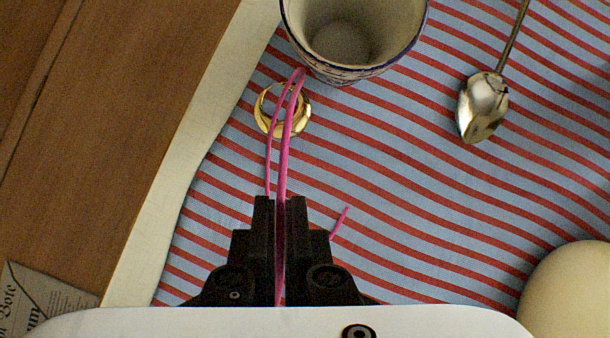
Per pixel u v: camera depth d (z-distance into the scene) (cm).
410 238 34.2
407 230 34.2
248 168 33.9
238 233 14.0
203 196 33.8
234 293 10.3
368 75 24.2
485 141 34.3
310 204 34.0
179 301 33.8
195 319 7.5
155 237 33.9
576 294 30.4
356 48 33.3
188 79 66.6
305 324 7.5
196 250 33.8
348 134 34.1
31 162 66.1
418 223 34.2
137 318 7.4
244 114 33.8
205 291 10.4
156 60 66.4
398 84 34.1
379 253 34.2
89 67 66.2
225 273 11.2
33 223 66.2
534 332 31.1
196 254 33.8
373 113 34.1
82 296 65.7
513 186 34.4
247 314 7.7
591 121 34.5
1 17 54.6
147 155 66.5
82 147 66.3
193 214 33.8
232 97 33.9
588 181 34.6
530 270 34.5
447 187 34.3
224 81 33.9
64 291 65.7
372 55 30.0
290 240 12.5
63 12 66.0
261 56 33.8
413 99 34.2
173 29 66.5
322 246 13.5
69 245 66.3
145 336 7.0
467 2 34.2
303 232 12.7
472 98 34.1
